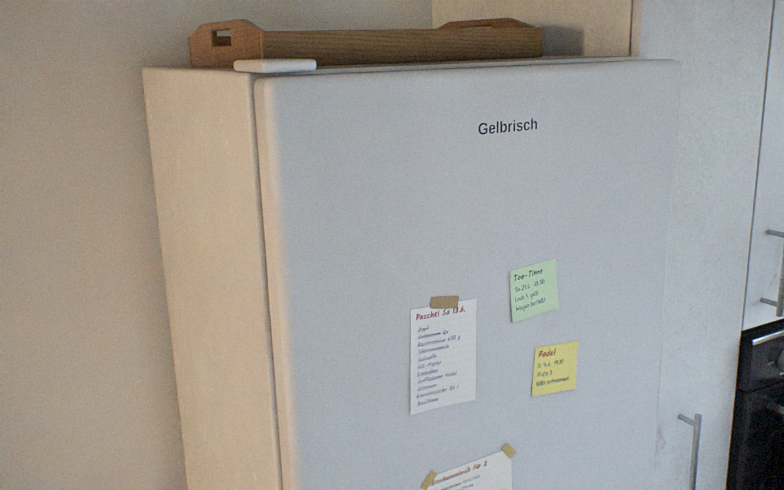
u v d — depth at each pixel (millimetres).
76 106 1283
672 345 1274
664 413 1303
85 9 1258
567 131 944
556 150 942
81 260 1340
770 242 1348
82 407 1396
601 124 970
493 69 876
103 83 1296
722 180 1247
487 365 962
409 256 868
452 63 932
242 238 896
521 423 1014
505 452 1008
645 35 1095
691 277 1261
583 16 1183
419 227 866
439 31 1048
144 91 1294
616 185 1006
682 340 1285
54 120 1271
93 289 1360
